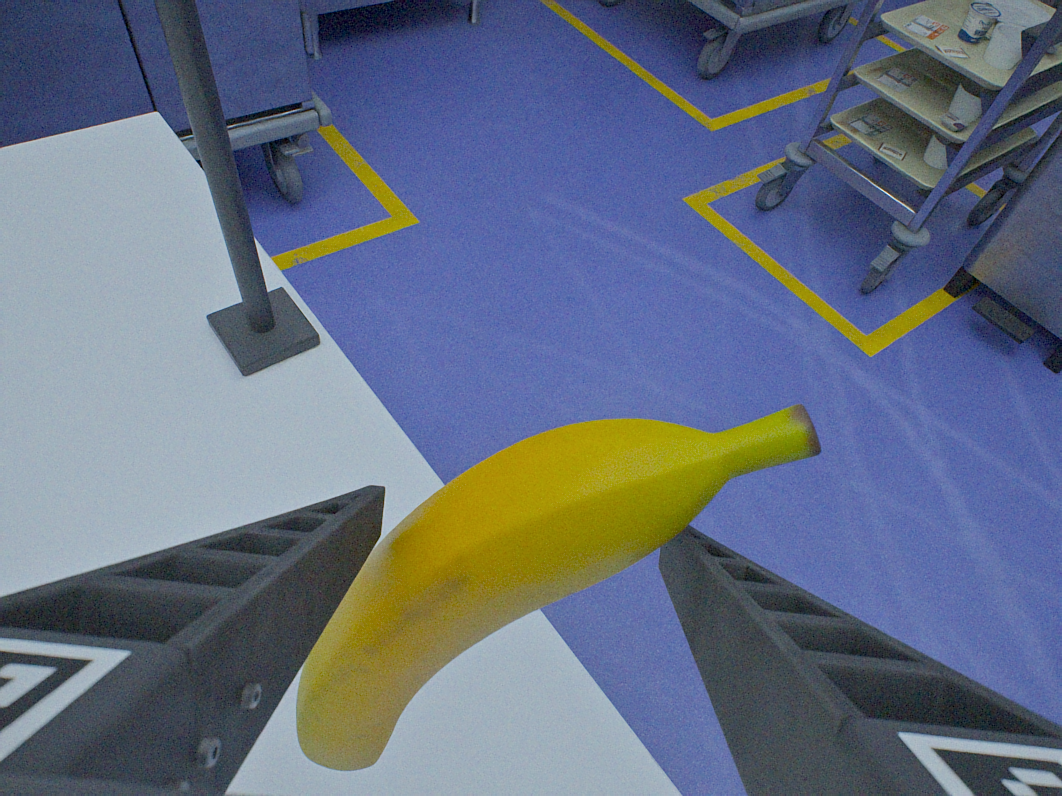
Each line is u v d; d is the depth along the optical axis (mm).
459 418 1431
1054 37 1346
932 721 89
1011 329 1706
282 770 362
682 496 138
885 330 1765
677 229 1896
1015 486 1521
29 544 414
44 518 424
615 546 140
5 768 51
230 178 413
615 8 2640
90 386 483
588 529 137
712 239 1891
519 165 1973
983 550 1411
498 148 2007
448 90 2152
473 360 1527
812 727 79
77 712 58
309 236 1689
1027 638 1308
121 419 471
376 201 1798
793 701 84
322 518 130
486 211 1834
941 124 1617
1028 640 1306
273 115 1536
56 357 493
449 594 148
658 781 383
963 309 1856
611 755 388
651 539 141
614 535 138
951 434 1586
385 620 156
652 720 1130
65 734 56
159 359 504
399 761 372
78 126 1311
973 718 84
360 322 1549
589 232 1839
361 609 161
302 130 1573
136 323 520
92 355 498
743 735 100
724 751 1117
